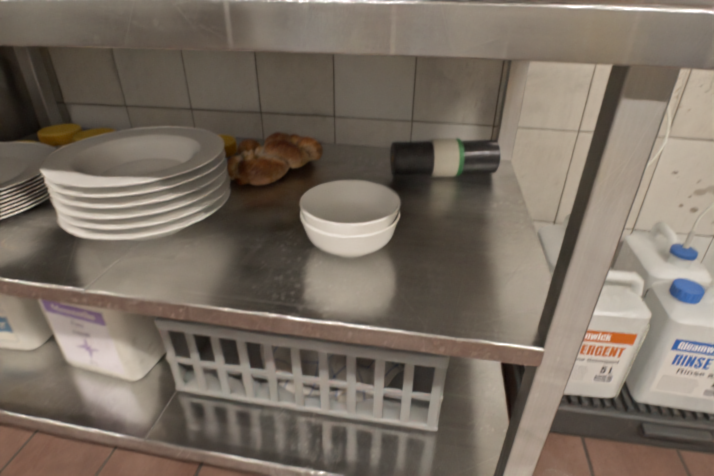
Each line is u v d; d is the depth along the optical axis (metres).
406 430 0.773
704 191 1.052
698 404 0.912
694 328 0.824
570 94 0.997
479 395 0.839
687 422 0.917
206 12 0.354
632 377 0.961
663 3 0.298
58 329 0.830
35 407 0.802
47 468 0.904
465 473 0.705
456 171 0.897
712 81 0.932
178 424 0.778
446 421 0.789
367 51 0.349
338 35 0.346
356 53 0.351
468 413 0.804
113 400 0.820
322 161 0.998
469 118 1.064
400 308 0.556
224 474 0.901
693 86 0.943
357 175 0.929
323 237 0.604
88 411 0.797
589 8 0.308
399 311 0.551
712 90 0.940
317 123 1.137
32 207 0.789
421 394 0.721
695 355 0.853
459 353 0.520
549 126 1.040
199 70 1.119
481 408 0.814
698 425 0.912
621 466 0.921
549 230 1.100
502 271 0.628
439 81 1.033
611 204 0.397
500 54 0.333
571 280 0.444
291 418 0.792
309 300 0.568
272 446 0.743
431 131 1.096
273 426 0.777
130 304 0.578
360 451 0.737
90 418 0.785
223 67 1.105
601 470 0.913
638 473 0.907
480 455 0.732
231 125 1.182
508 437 0.616
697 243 1.120
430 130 1.095
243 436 0.759
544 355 0.499
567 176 1.094
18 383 0.849
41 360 0.902
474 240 0.702
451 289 0.591
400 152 0.875
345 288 0.590
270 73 1.092
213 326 0.728
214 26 0.359
